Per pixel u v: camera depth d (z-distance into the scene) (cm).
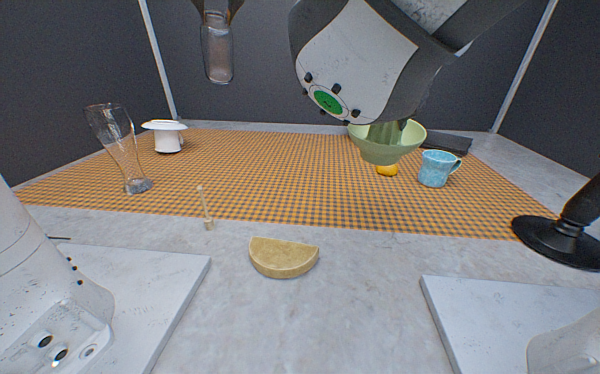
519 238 49.4
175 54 113.4
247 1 99.6
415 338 31.7
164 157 83.7
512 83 105.8
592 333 22.4
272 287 38.2
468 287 36.8
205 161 81.2
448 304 34.3
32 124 67.7
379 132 40.1
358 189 66.1
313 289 38.0
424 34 8.2
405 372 28.3
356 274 40.8
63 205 57.1
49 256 25.4
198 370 28.2
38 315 23.5
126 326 30.8
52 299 24.6
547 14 90.9
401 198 62.3
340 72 12.0
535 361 26.9
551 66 89.7
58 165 75.0
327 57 11.8
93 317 28.1
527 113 99.1
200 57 113.0
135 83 102.8
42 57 69.1
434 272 41.4
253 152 89.2
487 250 46.3
